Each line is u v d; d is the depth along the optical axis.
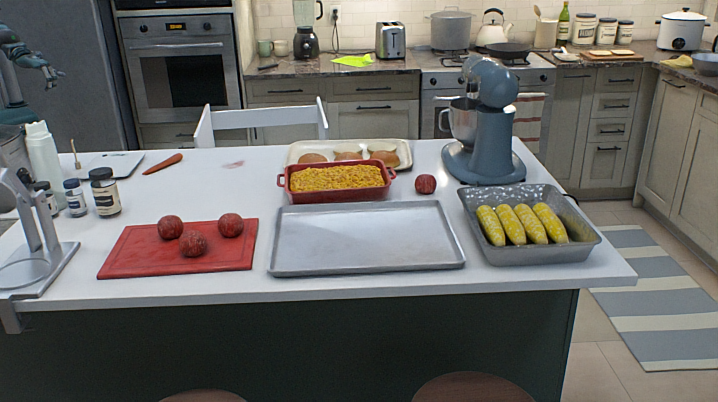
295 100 3.283
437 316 1.634
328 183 1.662
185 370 1.690
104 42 2.947
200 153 2.062
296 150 2.039
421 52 3.645
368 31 3.693
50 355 1.650
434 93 3.214
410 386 1.747
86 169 1.904
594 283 1.285
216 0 3.016
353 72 3.174
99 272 1.327
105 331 1.619
